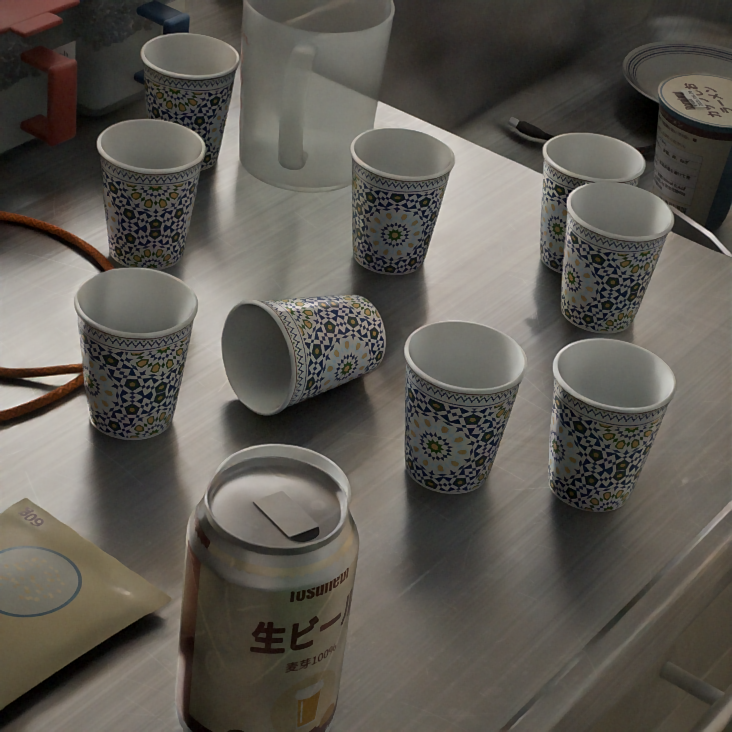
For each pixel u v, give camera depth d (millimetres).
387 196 1024
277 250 1070
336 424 939
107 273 903
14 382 938
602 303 1020
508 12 1581
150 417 901
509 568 863
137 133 1035
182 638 720
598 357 905
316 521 691
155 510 868
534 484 917
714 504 920
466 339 904
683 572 870
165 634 801
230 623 689
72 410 924
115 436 908
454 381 915
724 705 930
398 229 1038
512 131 1629
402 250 1048
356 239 1058
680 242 1129
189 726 735
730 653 1065
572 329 1036
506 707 788
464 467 890
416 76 1498
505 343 896
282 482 707
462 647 815
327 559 682
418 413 878
